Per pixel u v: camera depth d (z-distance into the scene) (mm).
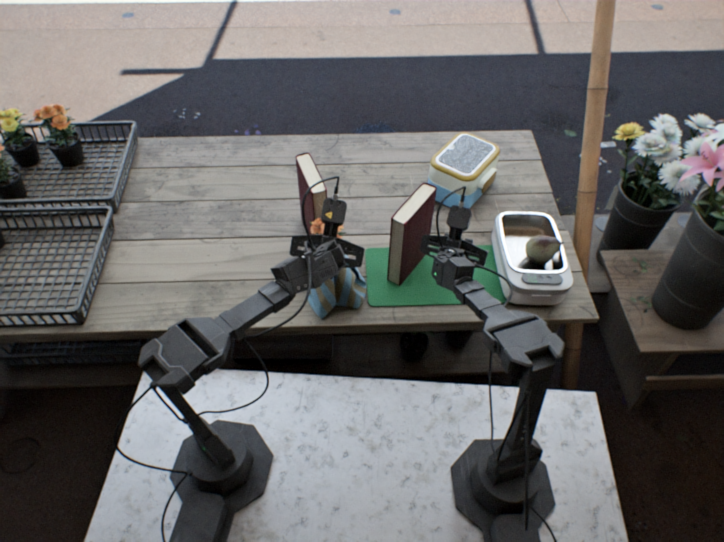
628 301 1698
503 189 1735
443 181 1628
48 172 1773
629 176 1884
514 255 1515
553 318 1437
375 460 1289
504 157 1829
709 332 1630
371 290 1487
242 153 1839
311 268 1070
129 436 1324
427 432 1331
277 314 1443
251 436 1314
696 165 1250
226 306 1458
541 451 1134
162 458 1291
